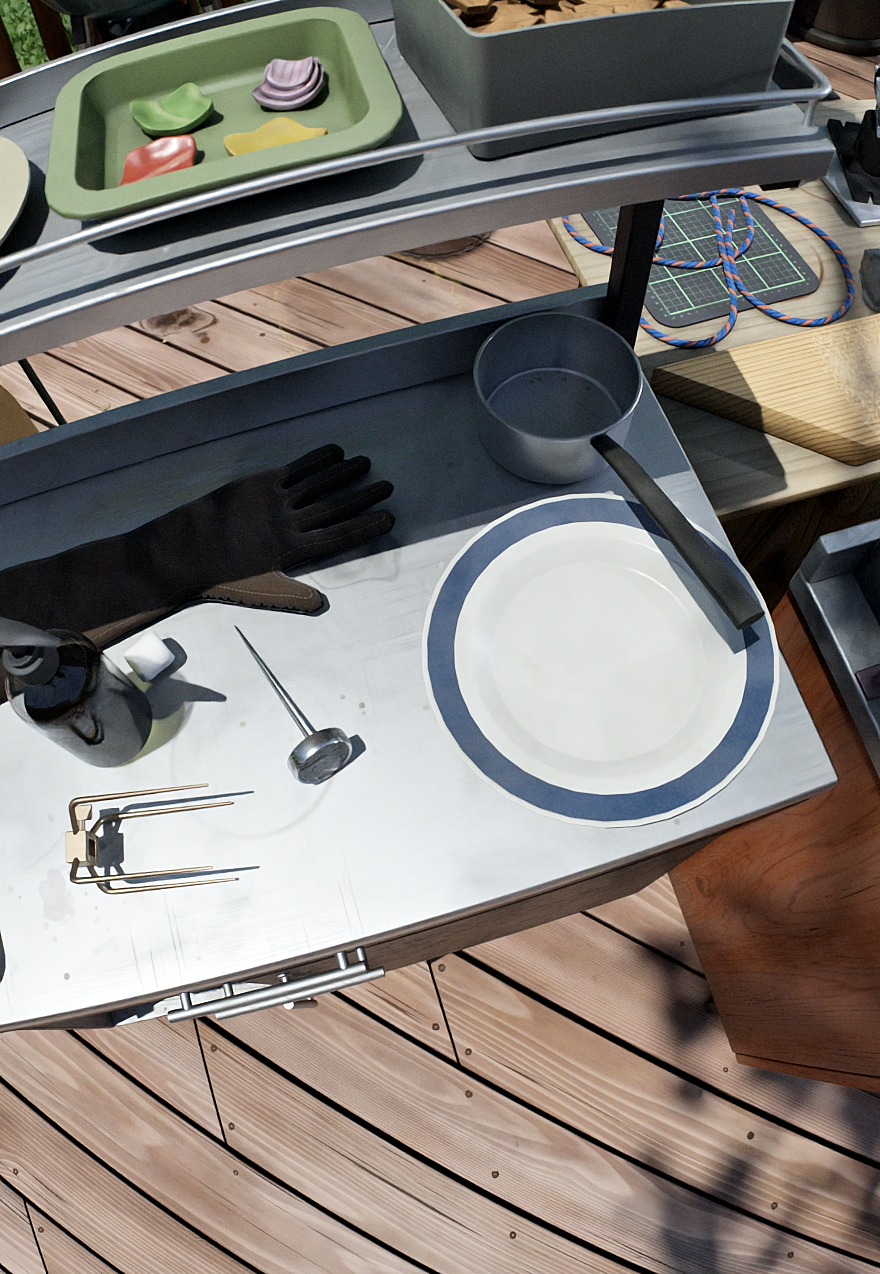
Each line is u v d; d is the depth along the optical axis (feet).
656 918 4.545
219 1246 3.866
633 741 1.993
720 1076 4.177
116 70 1.285
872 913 2.268
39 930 1.834
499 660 2.086
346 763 1.994
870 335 2.776
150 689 2.080
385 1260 3.814
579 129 1.248
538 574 2.173
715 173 1.277
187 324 6.408
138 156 1.236
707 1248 3.785
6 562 2.244
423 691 2.064
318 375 2.282
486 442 2.289
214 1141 4.087
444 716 1.962
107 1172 3.989
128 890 1.859
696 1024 4.299
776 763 1.967
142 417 2.204
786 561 4.198
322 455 2.272
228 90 1.354
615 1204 3.918
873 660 2.067
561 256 6.606
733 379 2.694
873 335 2.777
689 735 1.971
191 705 2.061
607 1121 4.107
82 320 1.178
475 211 1.230
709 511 2.254
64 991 1.777
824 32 7.984
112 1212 3.890
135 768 1.997
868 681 2.030
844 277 3.063
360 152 1.145
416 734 2.020
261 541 2.161
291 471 2.261
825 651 2.149
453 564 2.123
